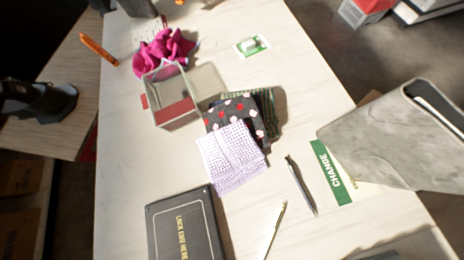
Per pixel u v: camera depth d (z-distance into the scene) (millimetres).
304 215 271
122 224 294
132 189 317
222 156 298
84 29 745
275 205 281
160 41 385
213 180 300
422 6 1305
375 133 187
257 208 282
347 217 264
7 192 1007
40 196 1152
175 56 423
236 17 472
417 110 134
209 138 299
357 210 266
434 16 1429
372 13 1405
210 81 395
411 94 157
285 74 381
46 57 1306
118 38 493
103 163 343
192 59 428
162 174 322
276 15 459
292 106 348
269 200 285
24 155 1296
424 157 149
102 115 391
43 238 1054
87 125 541
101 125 380
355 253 245
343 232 257
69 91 596
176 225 273
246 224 275
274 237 264
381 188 274
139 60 420
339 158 285
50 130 550
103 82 431
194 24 480
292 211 275
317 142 313
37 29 1106
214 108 319
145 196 309
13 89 456
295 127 330
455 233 501
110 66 451
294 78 374
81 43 709
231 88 381
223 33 453
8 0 923
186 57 406
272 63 396
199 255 254
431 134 134
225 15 481
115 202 311
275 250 257
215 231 264
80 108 572
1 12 961
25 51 1211
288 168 302
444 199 699
